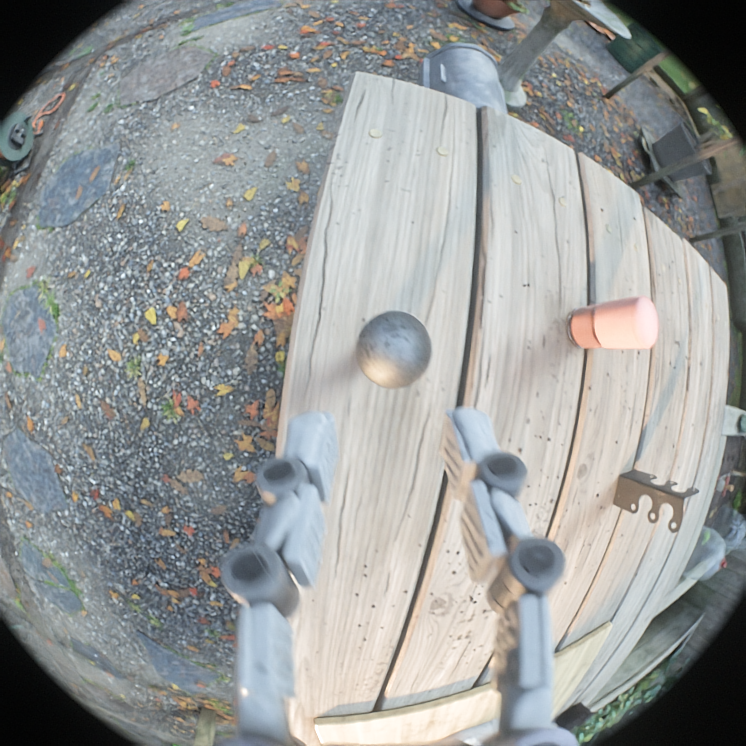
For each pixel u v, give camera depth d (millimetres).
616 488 203
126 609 857
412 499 171
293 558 54
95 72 699
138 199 839
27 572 733
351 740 163
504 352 178
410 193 165
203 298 908
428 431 171
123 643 842
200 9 771
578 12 379
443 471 189
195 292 901
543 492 188
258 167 909
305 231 946
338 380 162
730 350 1566
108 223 823
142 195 844
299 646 163
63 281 798
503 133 176
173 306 882
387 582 171
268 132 910
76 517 821
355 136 159
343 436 164
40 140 678
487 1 887
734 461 1011
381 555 170
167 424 900
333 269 160
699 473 245
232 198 906
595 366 192
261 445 947
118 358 853
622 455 203
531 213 180
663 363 212
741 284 1409
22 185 688
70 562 806
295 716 164
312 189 949
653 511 159
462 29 1030
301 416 92
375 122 160
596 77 1223
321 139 942
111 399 860
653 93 1419
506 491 65
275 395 949
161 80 795
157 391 885
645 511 218
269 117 906
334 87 933
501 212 176
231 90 871
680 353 219
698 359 230
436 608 178
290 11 865
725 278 1553
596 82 1220
